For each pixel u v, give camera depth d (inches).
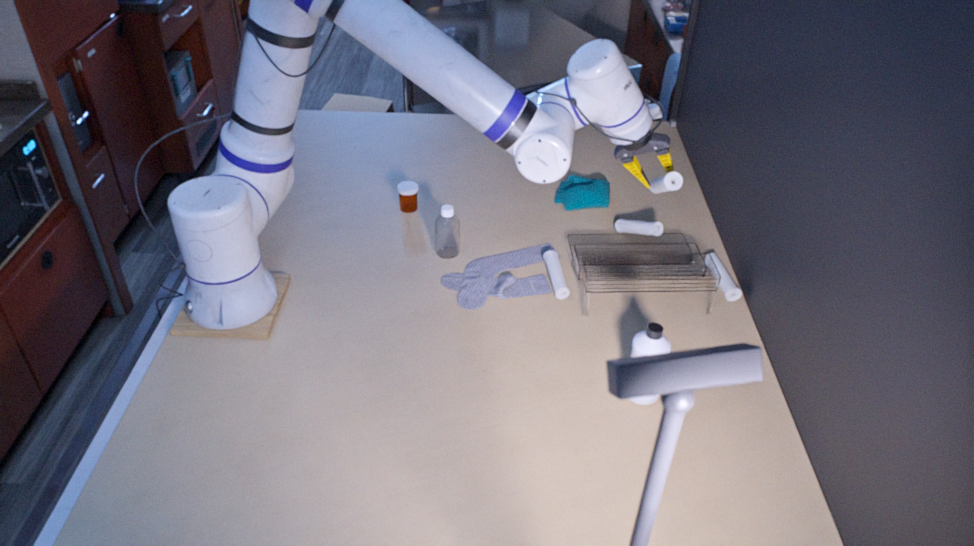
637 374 22.78
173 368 59.91
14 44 88.11
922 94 41.18
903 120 43.00
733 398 58.44
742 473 52.70
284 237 74.84
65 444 93.94
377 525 48.82
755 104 67.44
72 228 99.68
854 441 47.37
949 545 37.45
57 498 87.60
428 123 95.81
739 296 67.78
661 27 117.99
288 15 53.73
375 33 48.03
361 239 74.81
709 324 65.43
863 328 46.74
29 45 88.24
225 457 52.97
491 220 78.02
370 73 189.91
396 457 53.25
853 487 47.30
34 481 89.43
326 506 49.90
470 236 75.59
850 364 48.24
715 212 78.30
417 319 65.24
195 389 58.14
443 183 83.87
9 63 89.57
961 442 36.79
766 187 64.04
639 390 22.82
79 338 102.17
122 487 50.80
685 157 89.81
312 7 47.29
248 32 55.64
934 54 40.18
